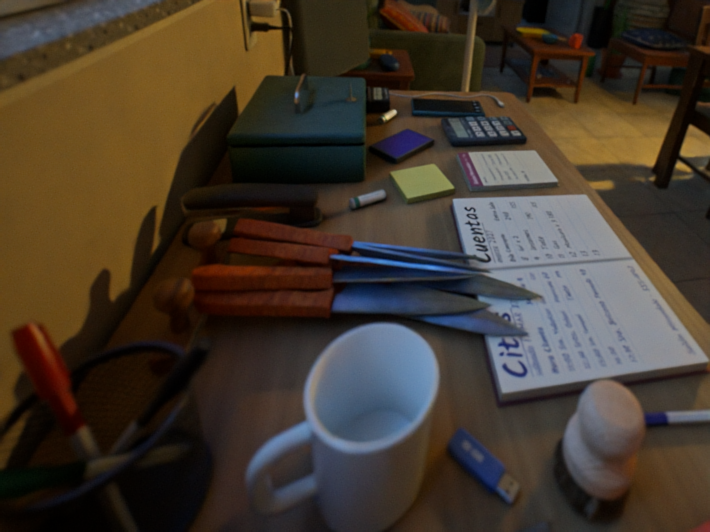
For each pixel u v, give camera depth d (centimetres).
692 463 33.2
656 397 37.6
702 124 201.5
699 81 195.5
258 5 79.2
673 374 39.7
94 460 23.1
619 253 53.0
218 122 65.5
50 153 31.3
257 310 37.9
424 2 369.9
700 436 35.1
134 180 42.0
